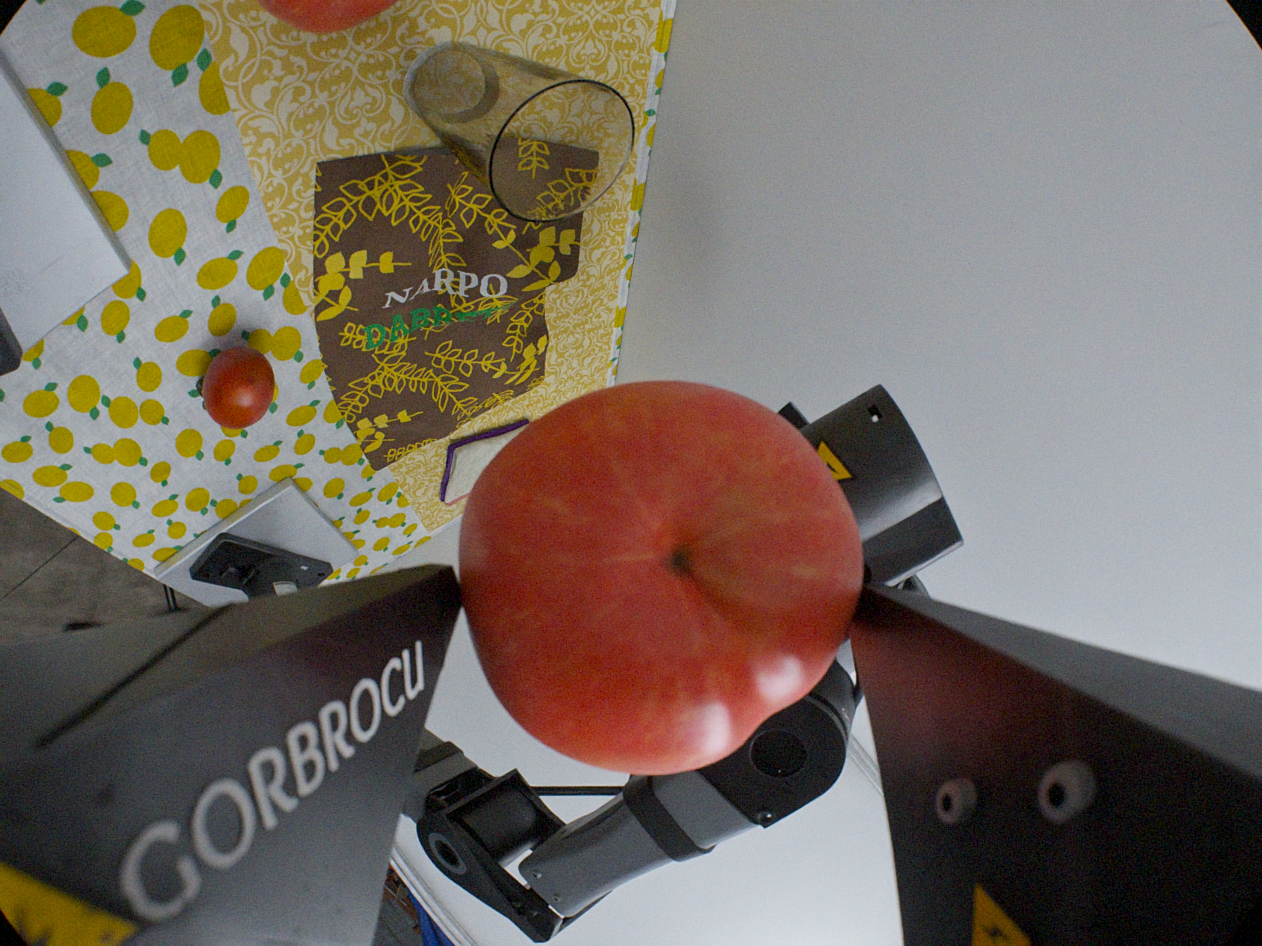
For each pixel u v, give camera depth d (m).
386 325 0.367
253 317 0.276
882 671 0.078
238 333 0.275
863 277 0.296
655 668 0.071
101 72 0.094
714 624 0.076
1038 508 0.252
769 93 0.264
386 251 0.303
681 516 0.078
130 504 0.282
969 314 0.242
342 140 0.224
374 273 0.311
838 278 0.315
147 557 0.331
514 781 0.329
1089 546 0.223
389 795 0.061
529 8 0.217
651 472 0.079
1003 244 0.199
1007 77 0.140
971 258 0.222
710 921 0.479
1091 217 0.146
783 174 0.300
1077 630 0.246
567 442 0.084
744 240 0.368
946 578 0.353
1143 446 0.170
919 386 0.302
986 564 0.310
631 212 0.445
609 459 0.080
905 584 0.223
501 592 0.078
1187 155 0.090
